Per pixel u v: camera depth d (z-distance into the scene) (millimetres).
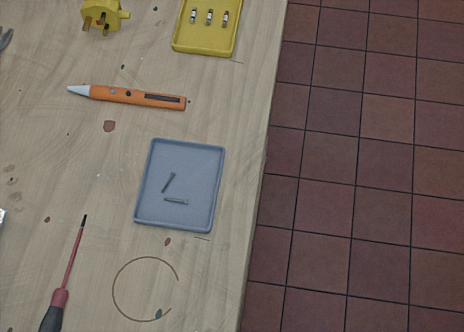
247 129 755
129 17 804
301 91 1800
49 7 840
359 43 1880
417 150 1714
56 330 629
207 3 841
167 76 790
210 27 822
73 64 798
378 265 1564
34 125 756
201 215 700
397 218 1622
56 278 670
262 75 791
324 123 1751
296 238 1595
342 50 1868
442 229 1608
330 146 1718
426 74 1829
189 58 803
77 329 645
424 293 1532
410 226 1613
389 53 1864
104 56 804
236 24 811
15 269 674
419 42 1883
